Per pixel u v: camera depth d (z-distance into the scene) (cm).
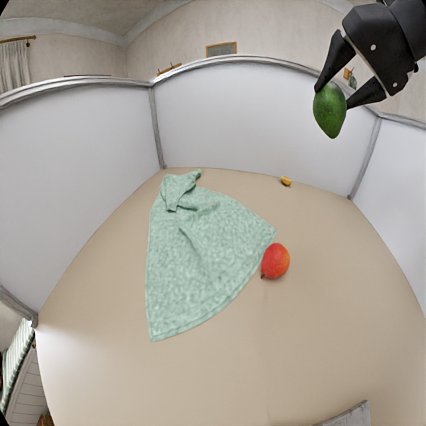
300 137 50.7
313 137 47.3
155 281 23.9
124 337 13.3
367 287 14.0
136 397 6.3
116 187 46.6
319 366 8.8
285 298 20.8
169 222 39.5
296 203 47.5
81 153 23.2
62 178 16.3
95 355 7.8
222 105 54.6
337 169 49.1
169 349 14.3
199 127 64.7
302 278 23.3
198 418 6.3
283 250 22.3
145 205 48.7
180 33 56.4
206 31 55.1
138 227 38.0
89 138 25.4
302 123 46.2
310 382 7.6
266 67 36.9
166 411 6.3
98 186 35.0
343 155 42.9
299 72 32.2
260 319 18.6
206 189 55.1
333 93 7.4
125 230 36.5
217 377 11.5
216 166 76.8
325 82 7.3
